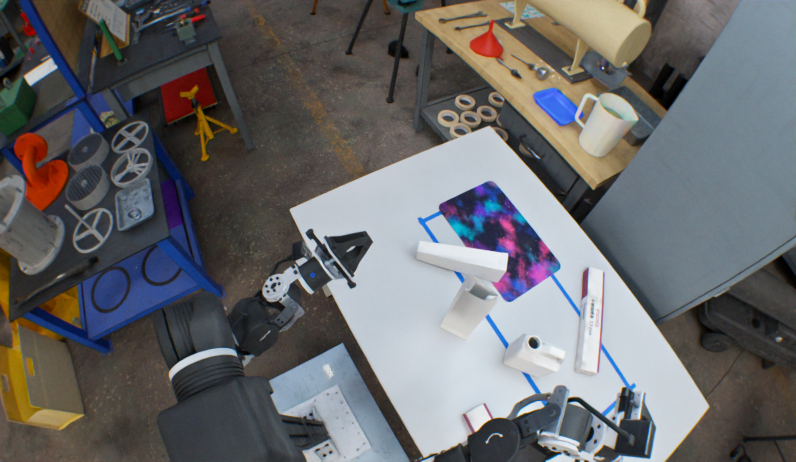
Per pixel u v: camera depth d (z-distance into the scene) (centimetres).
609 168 116.8
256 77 251.9
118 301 147.1
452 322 89.5
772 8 40.9
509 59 144.6
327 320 167.4
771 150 54.4
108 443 130.8
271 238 186.9
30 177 115.0
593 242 120.8
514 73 136.6
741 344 147.6
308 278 65.0
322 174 207.9
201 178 204.7
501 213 113.6
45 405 112.3
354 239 66.3
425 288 101.0
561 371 90.5
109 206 120.8
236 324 64.0
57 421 124.7
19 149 114.9
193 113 220.6
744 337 145.2
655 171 86.4
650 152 85.4
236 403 36.4
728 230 71.6
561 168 130.3
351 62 261.7
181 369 39.9
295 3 311.7
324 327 165.8
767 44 45.7
